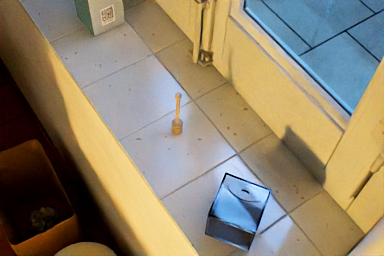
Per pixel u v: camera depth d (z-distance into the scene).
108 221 1.617
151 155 0.873
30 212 1.871
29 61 1.392
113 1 0.978
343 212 0.830
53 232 1.467
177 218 0.812
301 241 0.800
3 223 1.464
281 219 0.820
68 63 0.978
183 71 0.980
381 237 0.332
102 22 1.002
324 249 0.794
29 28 1.121
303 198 0.841
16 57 1.621
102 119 0.911
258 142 0.898
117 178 1.075
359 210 0.794
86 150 1.272
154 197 0.850
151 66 0.983
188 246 0.808
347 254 0.803
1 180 1.686
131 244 1.403
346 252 0.793
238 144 0.894
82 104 1.009
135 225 1.175
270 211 0.825
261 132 0.910
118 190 1.141
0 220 1.451
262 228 0.809
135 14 1.058
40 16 1.044
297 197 0.842
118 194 1.170
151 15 1.059
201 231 0.801
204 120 0.919
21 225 1.841
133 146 0.882
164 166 0.863
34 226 1.763
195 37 0.912
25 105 2.114
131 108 0.926
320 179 0.851
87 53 0.994
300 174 0.866
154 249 1.108
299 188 0.851
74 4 1.067
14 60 1.718
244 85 0.923
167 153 0.877
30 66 1.425
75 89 0.996
